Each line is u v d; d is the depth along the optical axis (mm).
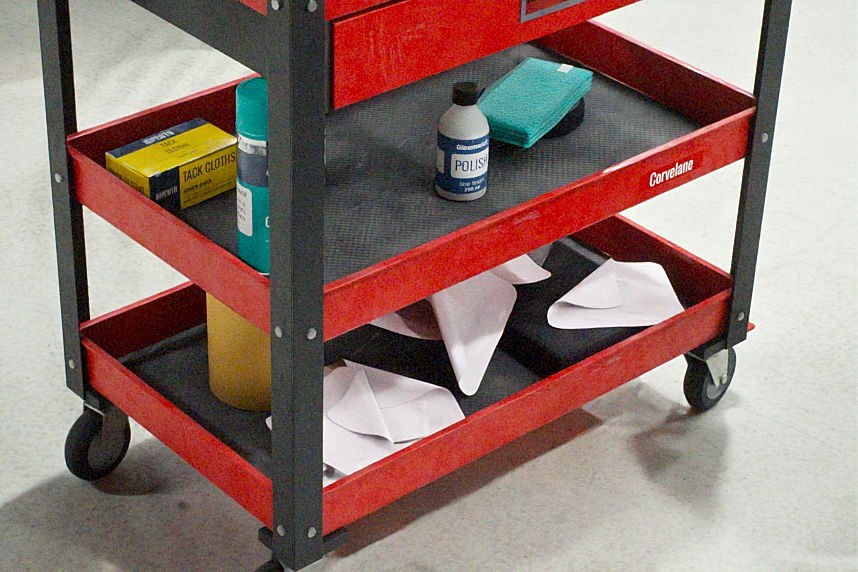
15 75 3527
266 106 2108
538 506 2536
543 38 2747
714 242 3110
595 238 2802
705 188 3256
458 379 2470
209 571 2410
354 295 2117
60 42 2289
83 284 2464
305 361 2094
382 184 2403
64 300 2443
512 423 2403
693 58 3672
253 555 2438
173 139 2357
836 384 2789
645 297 2621
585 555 2457
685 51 3697
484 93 2498
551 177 2431
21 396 2705
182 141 2353
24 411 2676
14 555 2424
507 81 2528
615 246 2776
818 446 2664
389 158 2459
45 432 2637
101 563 2416
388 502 2306
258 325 2132
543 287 2635
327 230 2307
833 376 2805
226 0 2057
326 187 2393
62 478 2555
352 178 2413
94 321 2490
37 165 3252
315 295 2061
